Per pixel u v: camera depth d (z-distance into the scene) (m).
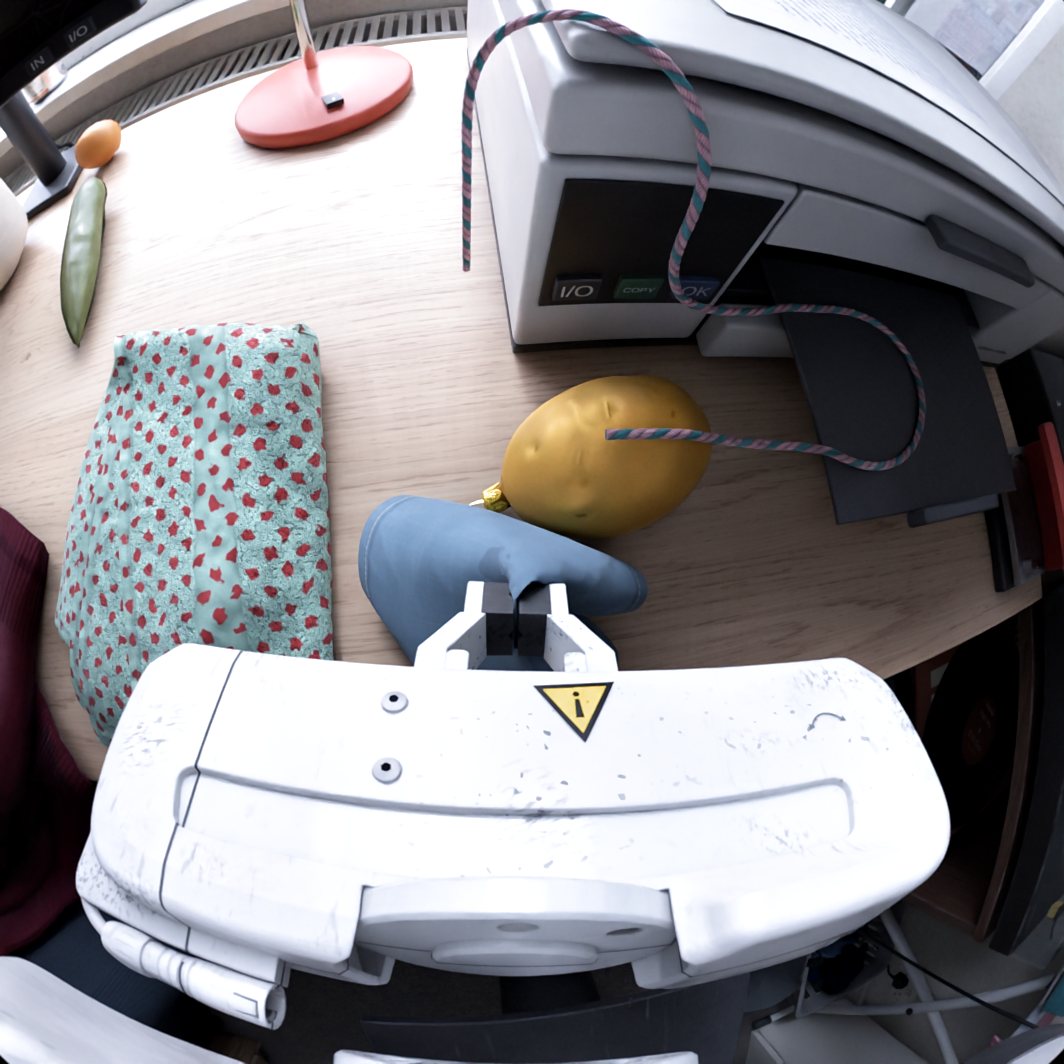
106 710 0.188
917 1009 0.394
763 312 0.214
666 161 0.134
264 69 0.346
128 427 0.204
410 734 0.101
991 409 0.228
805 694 0.111
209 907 0.060
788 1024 0.791
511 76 0.147
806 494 0.266
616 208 0.152
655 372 0.268
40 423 0.228
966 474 0.215
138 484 0.201
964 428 0.221
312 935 0.060
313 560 0.221
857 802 0.083
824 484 0.268
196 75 0.340
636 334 0.251
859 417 0.211
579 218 0.156
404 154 0.281
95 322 0.243
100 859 0.059
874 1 0.163
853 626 0.256
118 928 0.054
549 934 0.064
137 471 0.202
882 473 0.207
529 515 0.220
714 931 0.061
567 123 0.113
